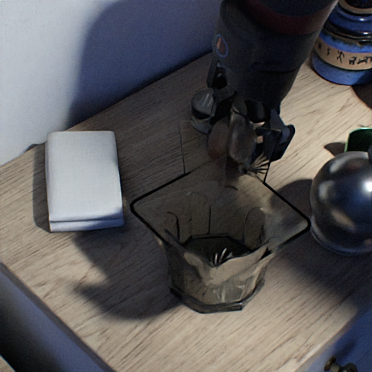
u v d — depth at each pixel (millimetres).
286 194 960
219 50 780
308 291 853
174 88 1104
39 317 880
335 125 1059
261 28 752
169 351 791
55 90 1007
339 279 867
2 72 927
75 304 828
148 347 793
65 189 907
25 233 897
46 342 904
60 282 848
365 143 994
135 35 1063
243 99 878
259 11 744
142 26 1063
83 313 820
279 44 761
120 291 843
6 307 952
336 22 1067
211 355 789
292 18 732
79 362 855
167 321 817
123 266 868
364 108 1088
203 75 1128
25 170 972
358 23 1065
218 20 769
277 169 991
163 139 1024
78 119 1069
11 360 1048
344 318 829
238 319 822
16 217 914
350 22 1066
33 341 938
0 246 882
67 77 1011
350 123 1063
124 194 949
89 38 1002
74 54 998
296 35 753
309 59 1167
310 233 915
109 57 1048
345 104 1093
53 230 893
